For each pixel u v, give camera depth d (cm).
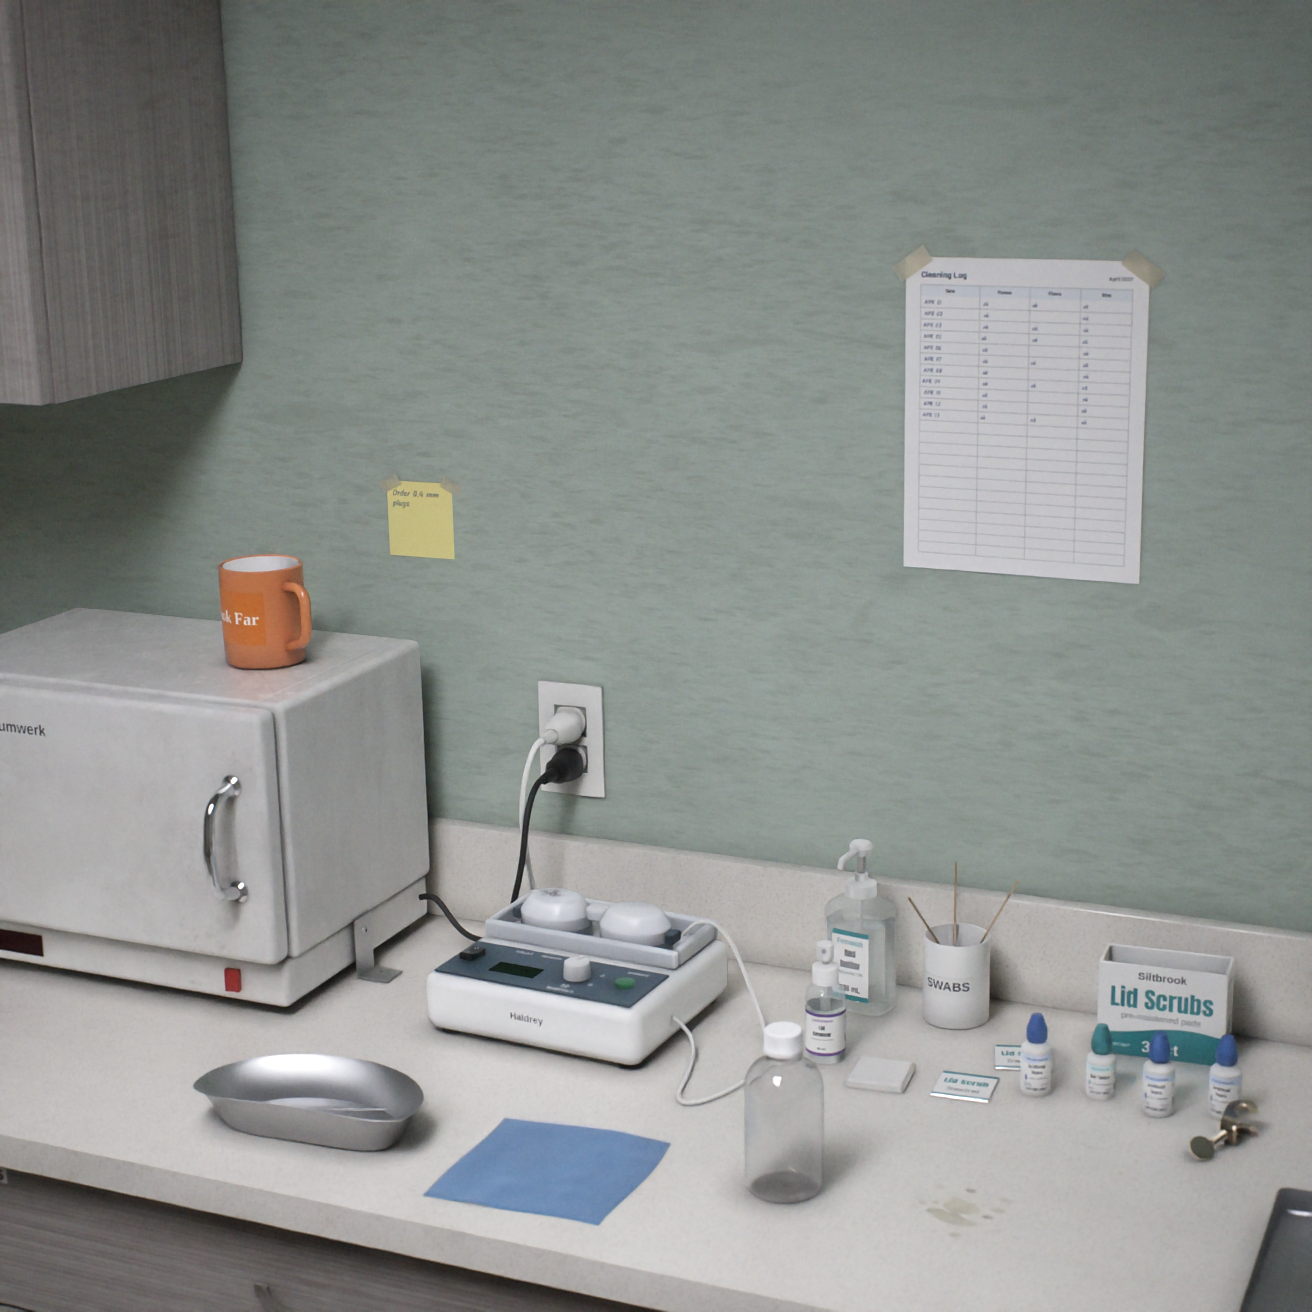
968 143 204.3
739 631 224.6
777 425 217.9
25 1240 202.2
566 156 220.2
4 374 213.0
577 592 230.8
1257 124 194.1
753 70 210.7
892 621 217.9
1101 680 211.0
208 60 230.3
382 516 237.9
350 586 241.5
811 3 207.1
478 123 223.1
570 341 224.6
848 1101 200.0
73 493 253.3
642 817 233.9
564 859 236.2
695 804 231.0
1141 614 208.0
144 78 221.4
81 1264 200.2
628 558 227.6
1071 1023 214.8
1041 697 213.7
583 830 237.0
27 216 208.3
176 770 214.2
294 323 236.7
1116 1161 188.5
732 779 228.7
